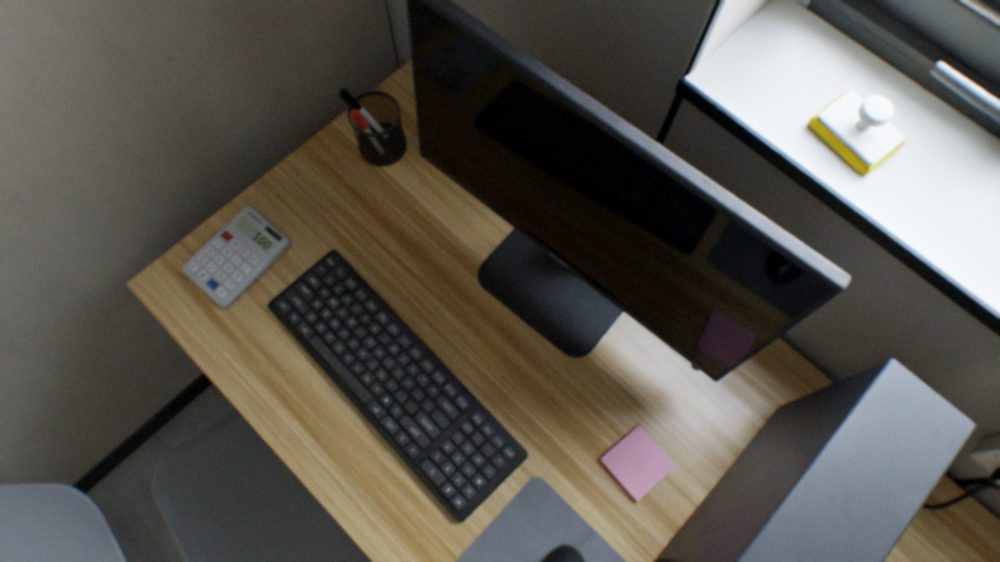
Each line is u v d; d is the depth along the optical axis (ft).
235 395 3.166
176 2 2.939
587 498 3.034
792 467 2.279
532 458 3.092
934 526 3.023
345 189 3.575
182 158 3.614
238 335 3.272
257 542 3.783
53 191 3.133
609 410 3.180
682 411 3.186
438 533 2.966
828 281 1.942
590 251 2.774
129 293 4.054
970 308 2.306
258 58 3.531
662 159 2.070
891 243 2.362
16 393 3.906
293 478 3.913
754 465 2.717
